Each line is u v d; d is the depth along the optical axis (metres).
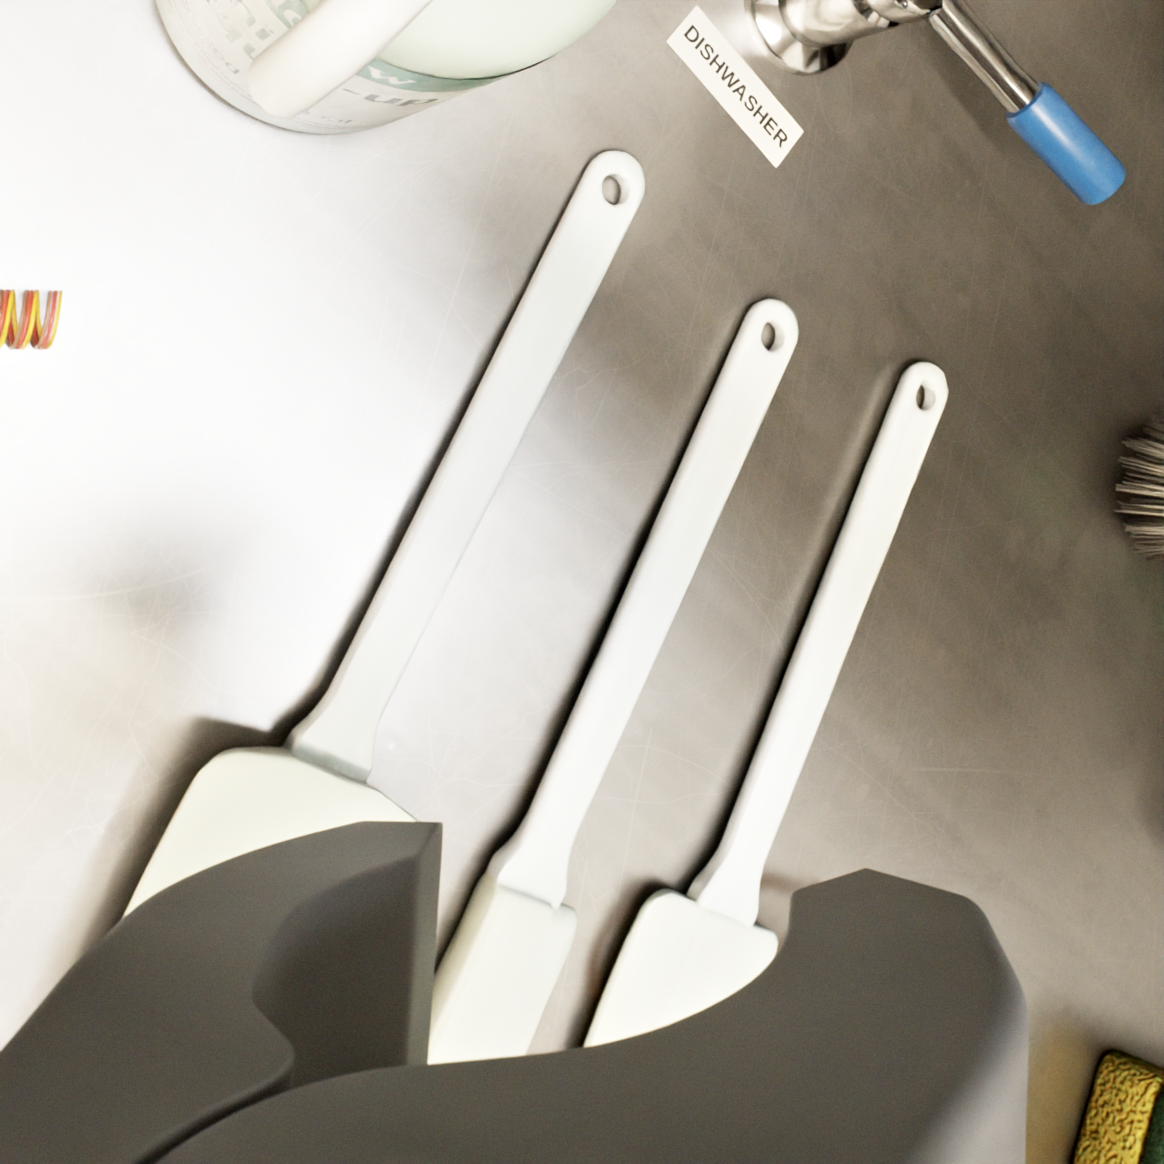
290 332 0.312
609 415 0.357
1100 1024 0.441
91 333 0.288
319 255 0.317
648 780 0.355
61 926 0.276
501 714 0.333
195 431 0.298
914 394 0.408
